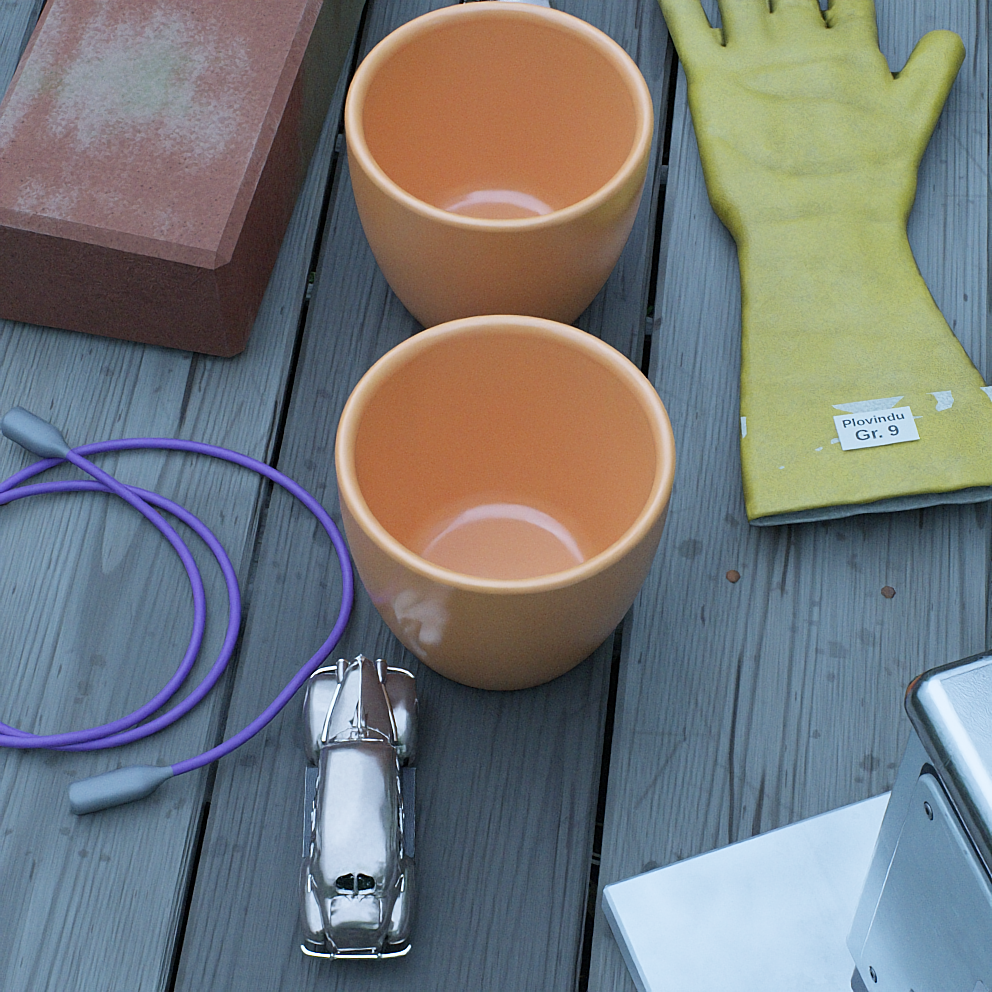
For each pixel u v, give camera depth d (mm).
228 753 934
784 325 1044
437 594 875
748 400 1019
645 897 892
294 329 1057
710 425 1031
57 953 896
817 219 1064
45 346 1047
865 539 1001
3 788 932
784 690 961
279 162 1043
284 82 1040
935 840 683
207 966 894
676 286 1071
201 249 988
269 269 1057
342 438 898
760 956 880
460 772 940
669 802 934
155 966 894
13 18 1152
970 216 1095
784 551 997
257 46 1048
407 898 889
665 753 946
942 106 1107
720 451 1023
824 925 887
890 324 1041
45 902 907
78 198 1000
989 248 1087
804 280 1054
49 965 893
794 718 955
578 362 933
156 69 1039
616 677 1442
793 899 893
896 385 1021
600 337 1055
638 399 915
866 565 994
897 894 726
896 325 1041
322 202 1099
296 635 971
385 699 929
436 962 897
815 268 1057
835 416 1008
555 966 897
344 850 880
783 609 982
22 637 969
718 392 1040
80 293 1020
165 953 898
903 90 1103
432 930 904
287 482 1004
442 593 873
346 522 899
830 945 883
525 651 903
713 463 1020
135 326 1031
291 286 1067
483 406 962
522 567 978
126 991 888
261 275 1045
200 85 1035
